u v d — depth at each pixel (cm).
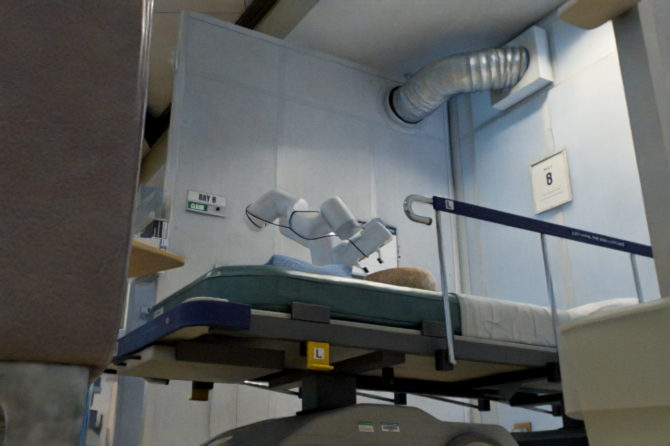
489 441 188.1
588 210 354.7
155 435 311.1
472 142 441.3
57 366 50.7
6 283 49.8
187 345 173.7
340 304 178.5
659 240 112.2
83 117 55.8
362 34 423.9
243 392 336.9
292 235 252.5
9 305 49.5
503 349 197.7
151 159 635.5
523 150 402.1
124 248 54.2
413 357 217.2
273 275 172.3
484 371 241.9
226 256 356.0
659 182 114.3
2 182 51.9
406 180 431.1
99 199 54.1
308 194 392.6
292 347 202.7
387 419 179.7
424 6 399.3
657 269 111.5
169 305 195.1
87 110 56.2
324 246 239.0
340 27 417.5
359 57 446.4
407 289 191.9
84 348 50.6
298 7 418.7
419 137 448.1
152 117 629.7
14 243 50.9
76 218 53.0
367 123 430.7
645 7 126.1
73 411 50.1
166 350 172.0
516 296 384.8
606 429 73.6
